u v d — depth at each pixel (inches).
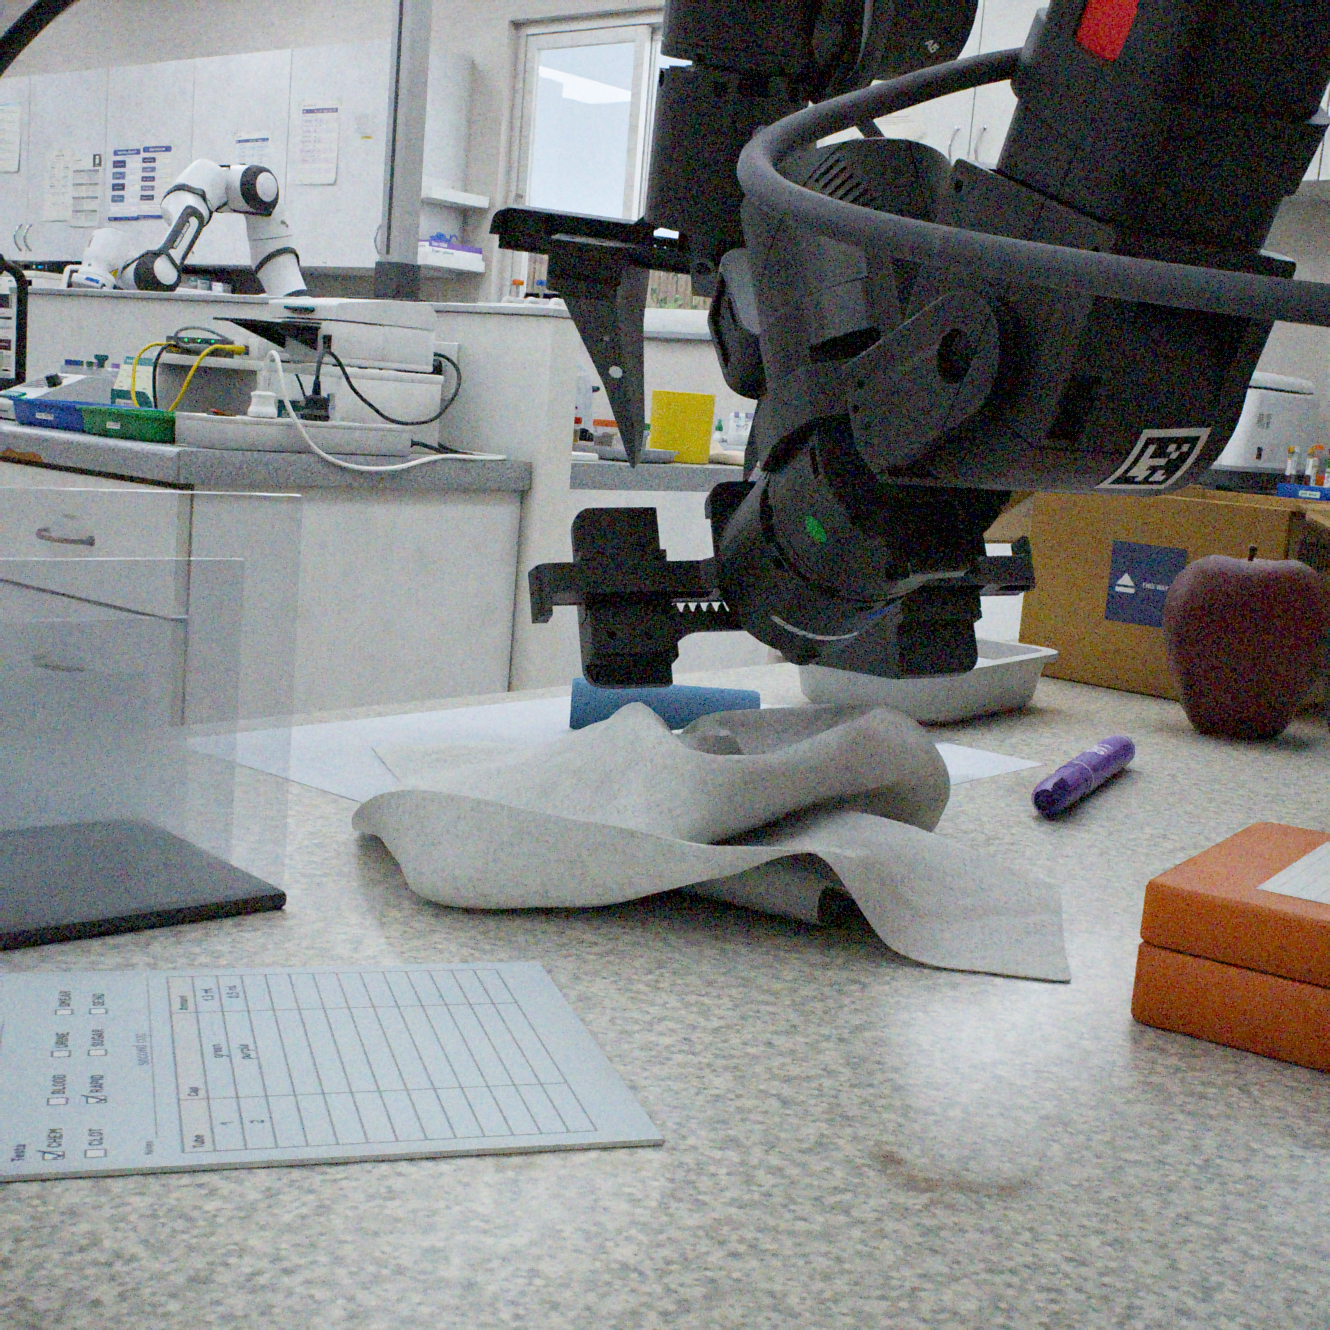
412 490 93.50
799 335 18.65
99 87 270.03
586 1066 14.57
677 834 19.34
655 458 112.06
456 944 17.65
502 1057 14.62
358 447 89.98
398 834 18.95
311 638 89.84
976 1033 16.29
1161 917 16.68
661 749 19.73
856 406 17.46
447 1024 15.27
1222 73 14.69
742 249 22.44
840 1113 14.16
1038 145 15.76
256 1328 10.29
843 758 20.96
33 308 131.57
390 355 96.21
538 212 26.68
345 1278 10.94
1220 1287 11.75
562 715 30.60
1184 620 33.53
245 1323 10.34
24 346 105.78
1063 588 39.98
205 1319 10.34
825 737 20.85
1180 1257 12.14
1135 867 23.10
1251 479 152.39
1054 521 40.04
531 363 98.87
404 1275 11.04
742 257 22.33
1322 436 166.64
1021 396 15.76
